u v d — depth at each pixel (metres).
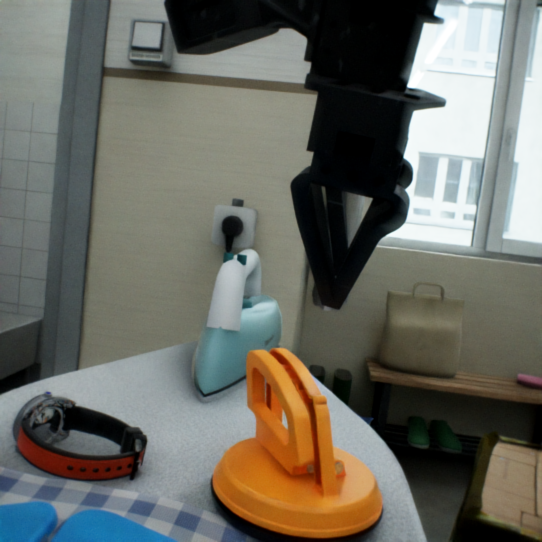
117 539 0.210
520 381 2.272
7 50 2.561
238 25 0.233
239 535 0.296
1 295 2.672
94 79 0.928
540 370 2.388
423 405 2.466
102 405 0.466
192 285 0.952
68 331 0.975
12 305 2.670
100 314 0.978
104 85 0.939
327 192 0.300
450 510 1.981
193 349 0.689
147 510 0.310
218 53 0.910
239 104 0.914
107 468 0.334
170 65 0.912
